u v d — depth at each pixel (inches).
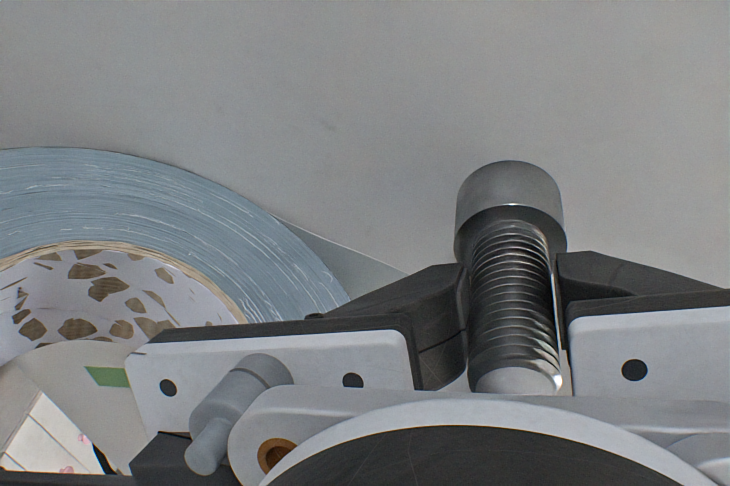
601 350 2.70
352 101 6.18
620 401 2.19
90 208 6.11
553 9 5.26
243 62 6.06
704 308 2.69
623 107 5.79
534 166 6.34
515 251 5.61
